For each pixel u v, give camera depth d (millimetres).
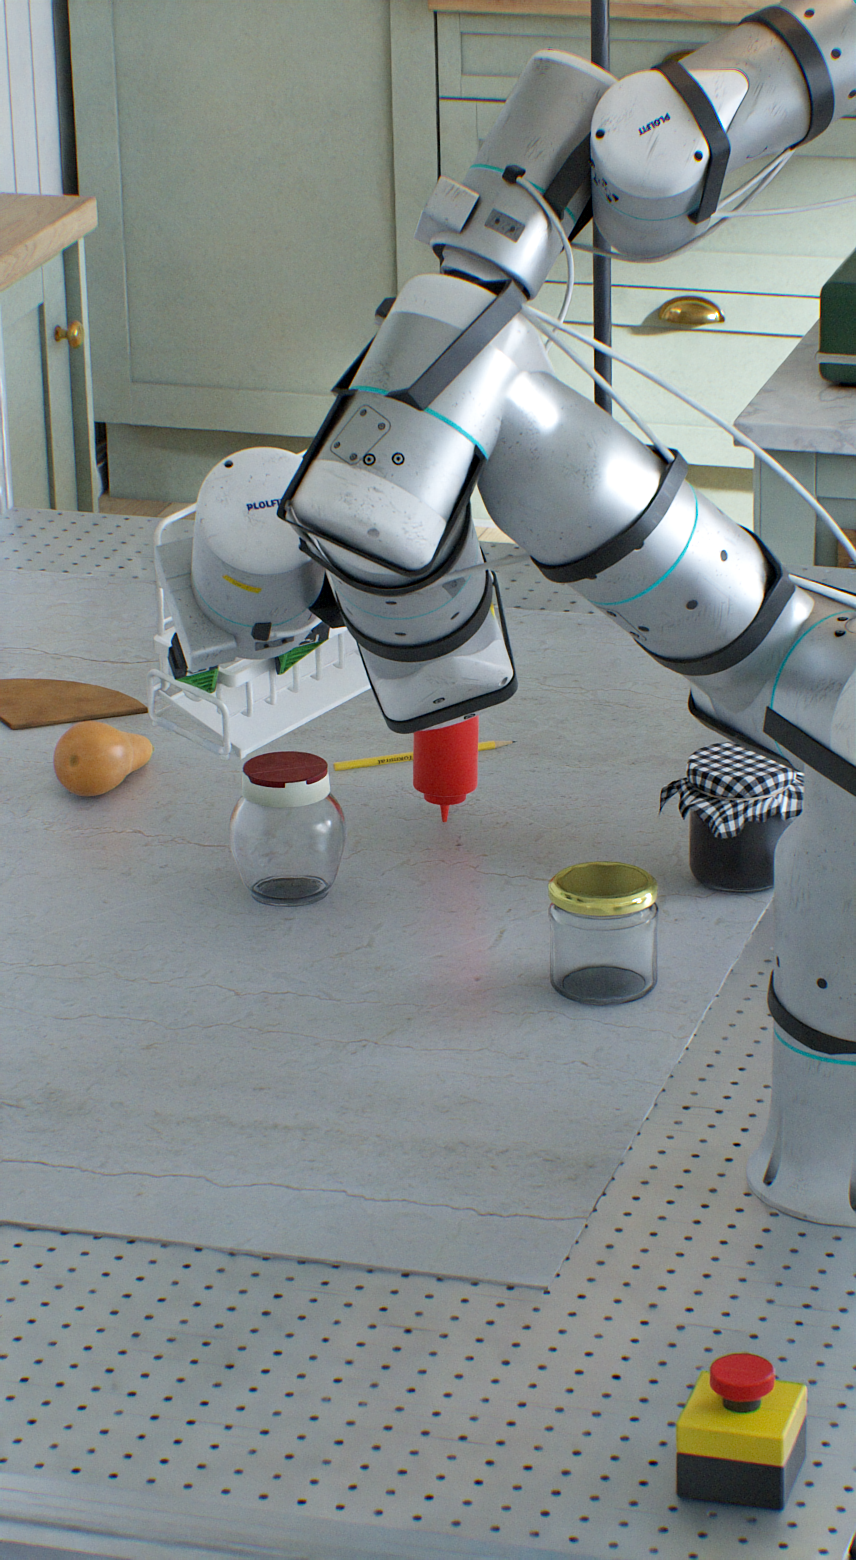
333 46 6595
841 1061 2974
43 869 3626
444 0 6465
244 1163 3107
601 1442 2736
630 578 2809
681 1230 3002
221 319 6821
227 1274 2956
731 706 2952
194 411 6886
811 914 2945
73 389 5369
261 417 6855
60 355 5322
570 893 3323
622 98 3367
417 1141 3134
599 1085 3215
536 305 6647
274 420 6850
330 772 3820
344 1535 2660
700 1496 2667
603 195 3442
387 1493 2689
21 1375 2832
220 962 3440
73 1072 3255
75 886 3591
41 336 5274
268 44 6625
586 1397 2790
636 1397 2788
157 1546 2719
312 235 6722
